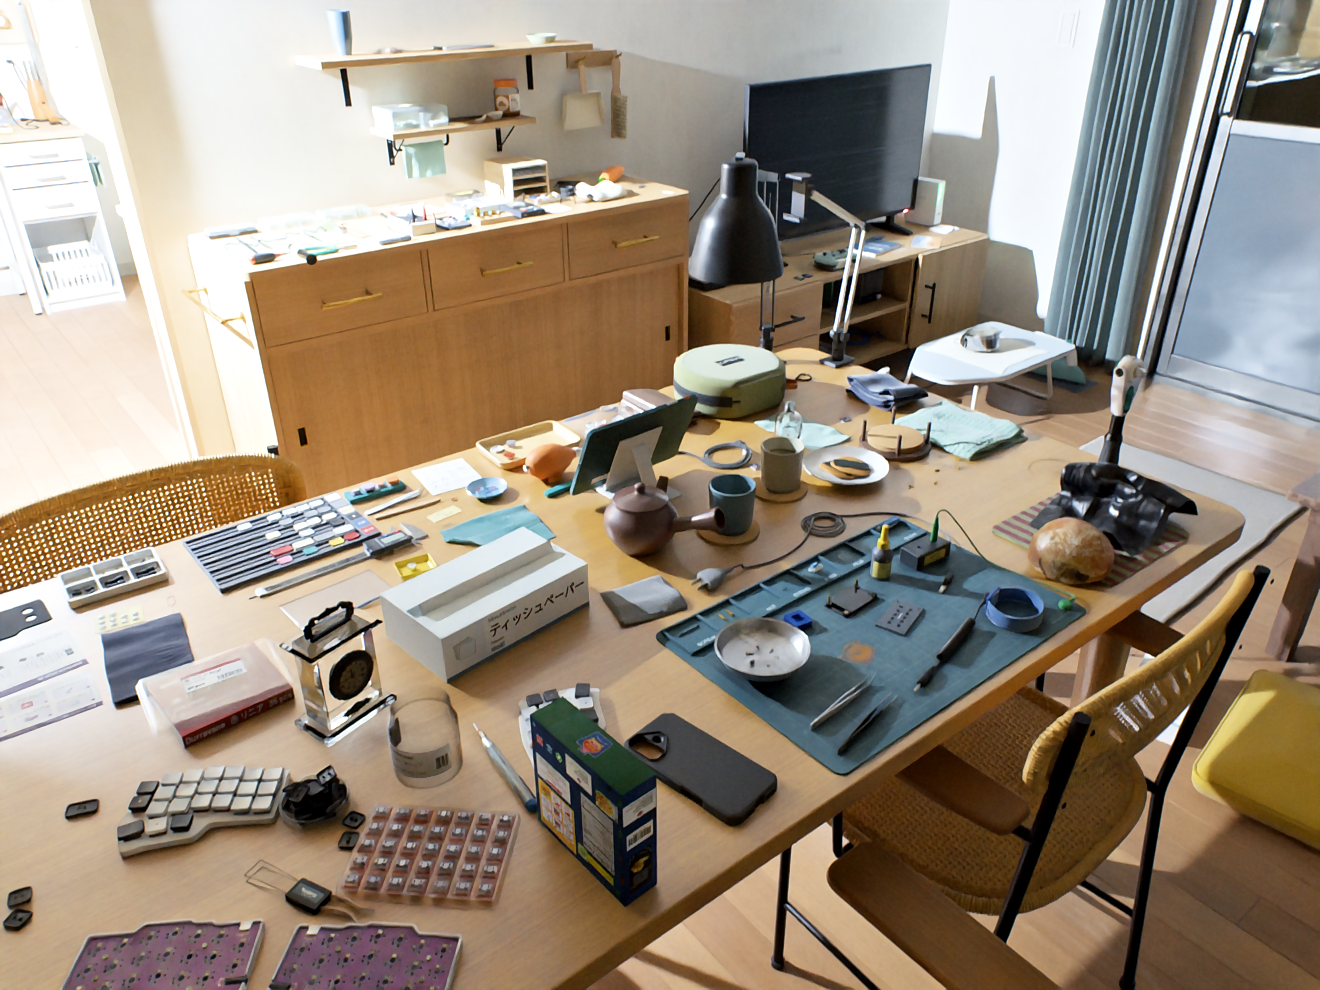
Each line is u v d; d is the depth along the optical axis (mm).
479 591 1181
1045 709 1532
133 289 4792
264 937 847
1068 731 1008
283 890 888
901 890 1009
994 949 951
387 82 2715
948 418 1731
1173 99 3330
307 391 2467
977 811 1099
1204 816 1906
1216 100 3345
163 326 2600
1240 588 1179
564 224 2743
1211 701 2189
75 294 4528
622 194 2882
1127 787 1390
